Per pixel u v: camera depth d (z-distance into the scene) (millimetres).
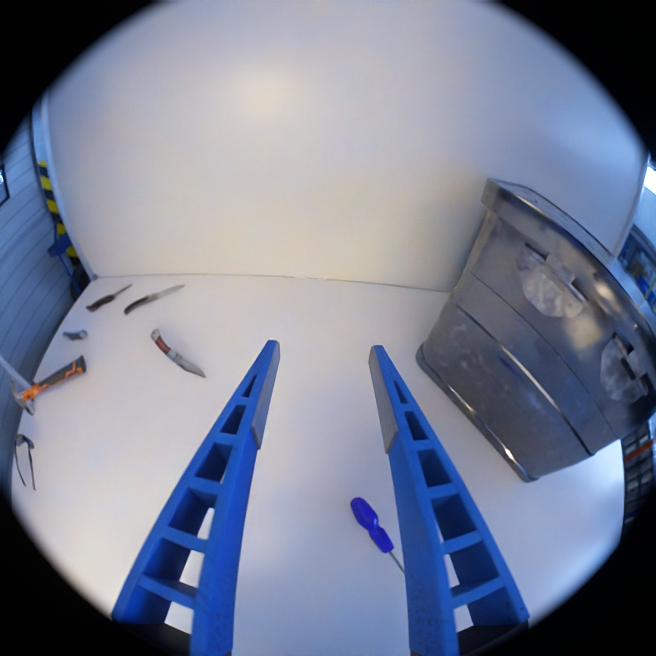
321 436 345
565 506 190
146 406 341
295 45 183
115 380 361
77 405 299
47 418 244
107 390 343
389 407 68
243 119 298
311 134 328
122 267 561
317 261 547
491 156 301
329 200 430
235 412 63
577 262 130
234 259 550
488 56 129
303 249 523
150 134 281
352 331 483
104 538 140
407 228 462
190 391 374
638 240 338
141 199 401
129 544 158
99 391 336
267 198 430
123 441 286
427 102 253
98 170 304
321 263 550
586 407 152
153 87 194
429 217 435
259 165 374
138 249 514
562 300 165
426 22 109
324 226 476
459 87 211
